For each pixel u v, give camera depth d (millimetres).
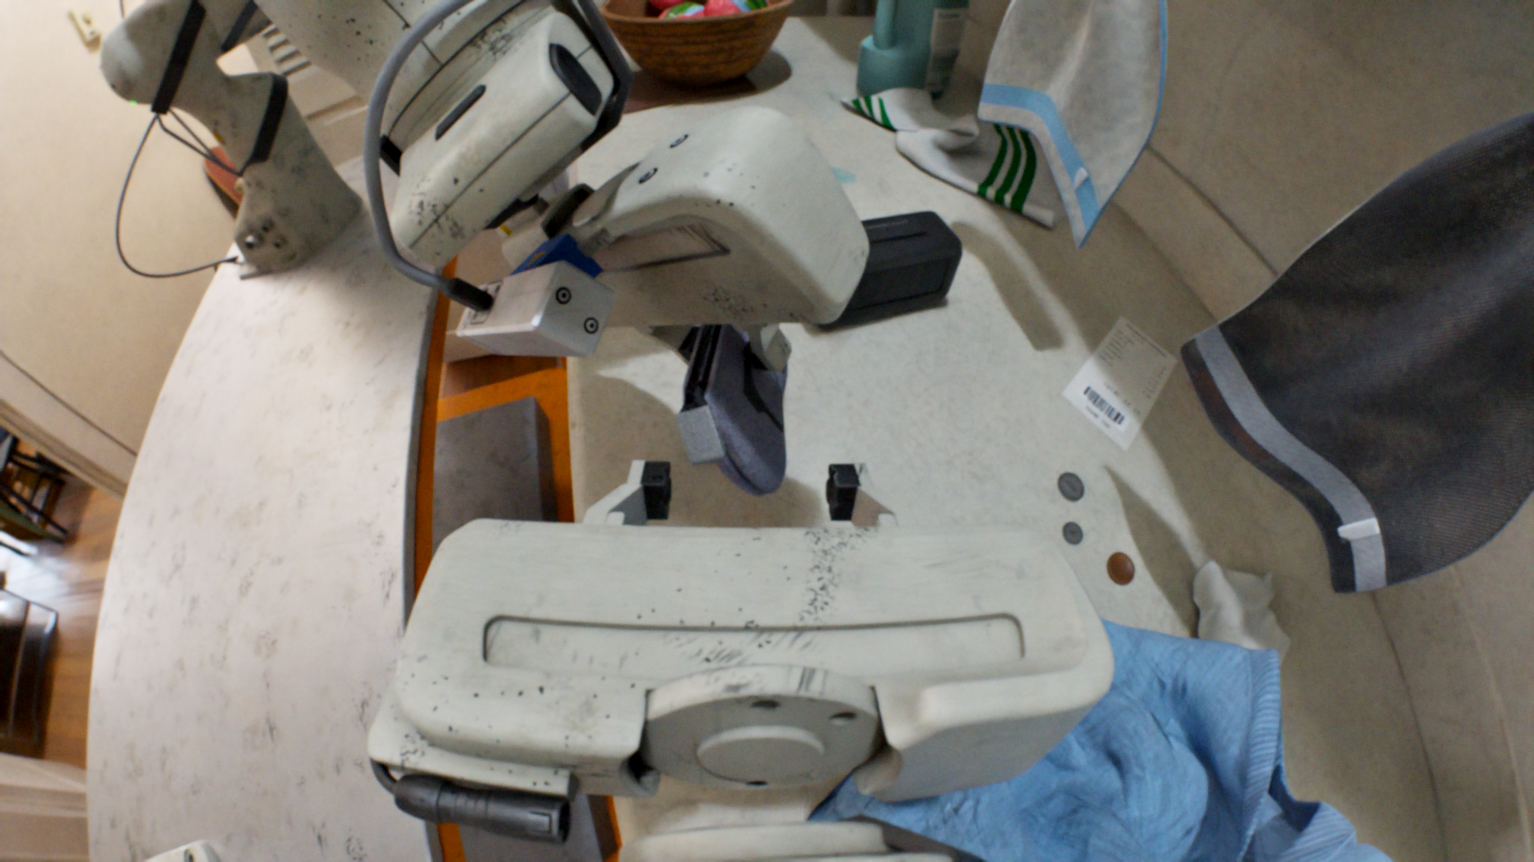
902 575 141
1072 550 317
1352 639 256
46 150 490
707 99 645
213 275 1259
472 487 971
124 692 236
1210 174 400
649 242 190
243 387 411
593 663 115
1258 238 367
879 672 117
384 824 230
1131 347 411
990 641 124
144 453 367
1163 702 213
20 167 419
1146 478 343
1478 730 138
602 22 138
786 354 258
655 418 372
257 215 455
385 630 297
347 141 849
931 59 585
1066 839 177
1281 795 152
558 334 155
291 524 334
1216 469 345
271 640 284
